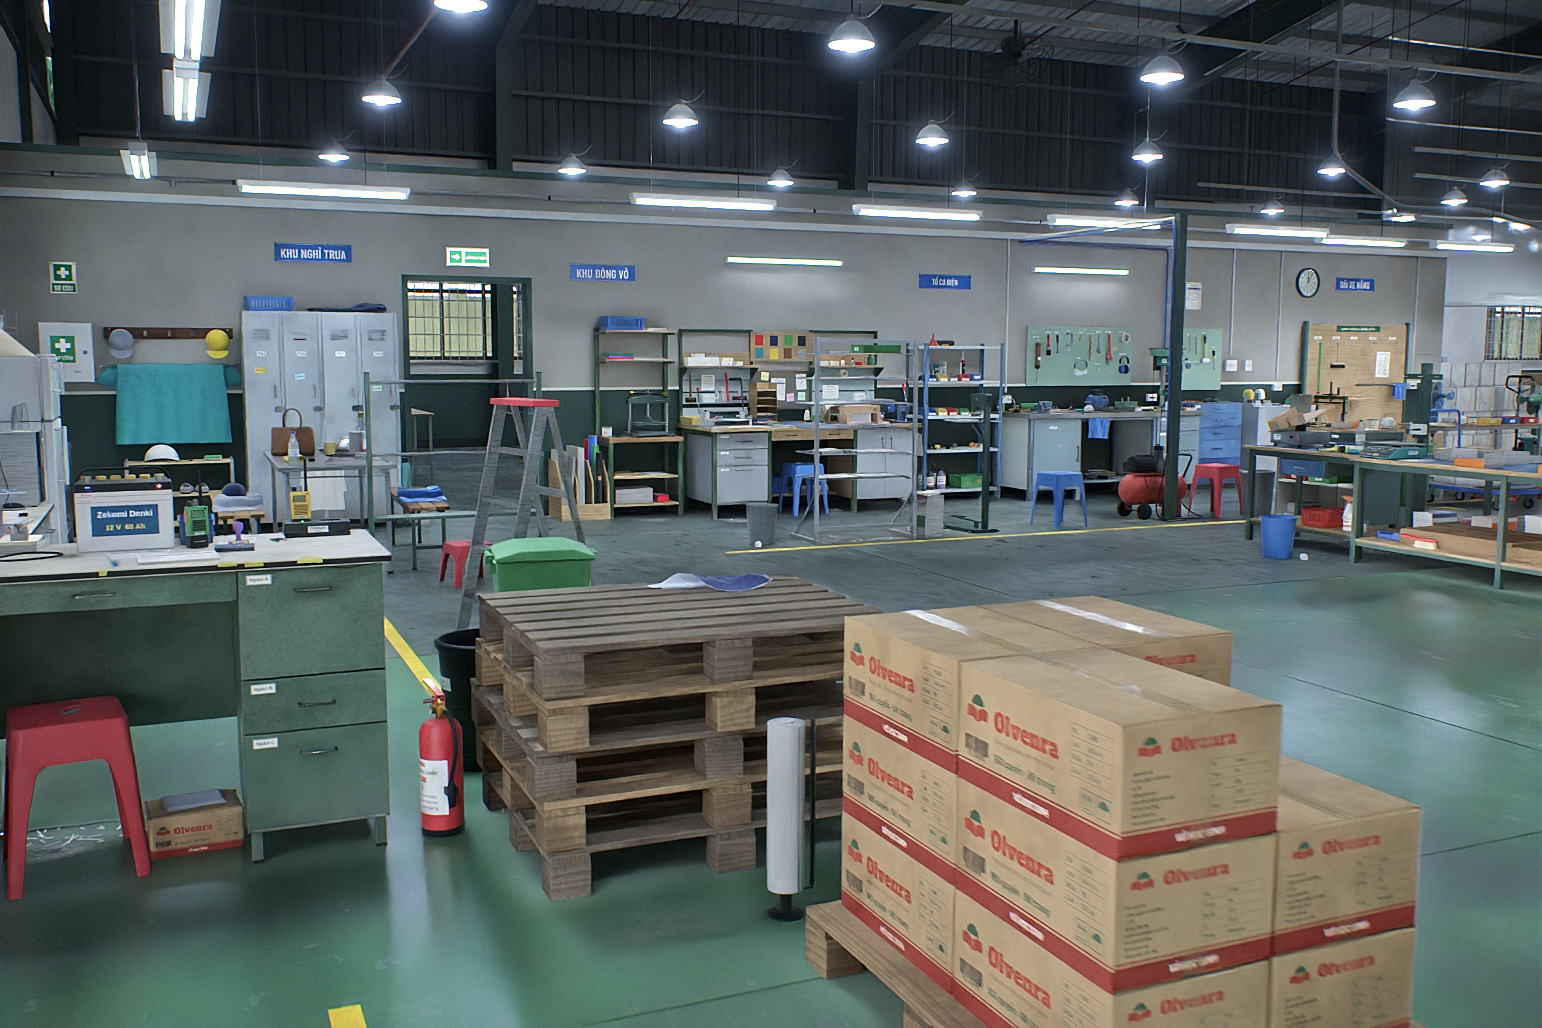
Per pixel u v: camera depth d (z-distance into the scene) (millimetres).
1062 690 2540
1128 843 2331
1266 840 2463
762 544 10544
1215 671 3064
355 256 11470
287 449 9648
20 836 3703
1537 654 6764
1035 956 2566
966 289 13901
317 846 4098
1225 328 15319
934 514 10969
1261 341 15550
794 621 3993
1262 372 15605
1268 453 10642
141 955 3356
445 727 4155
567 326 12269
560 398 12314
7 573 3590
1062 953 2484
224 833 4075
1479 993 3177
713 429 11962
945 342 13683
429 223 11685
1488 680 6222
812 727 3583
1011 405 14275
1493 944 3441
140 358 10891
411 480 11844
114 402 10849
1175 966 2408
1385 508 11534
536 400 6610
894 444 12763
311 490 10361
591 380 12412
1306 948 2543
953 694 2798
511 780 4013
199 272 10998
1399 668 6454
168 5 4745
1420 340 16557
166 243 10878
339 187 10279
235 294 11124
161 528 4041
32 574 3589
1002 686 2628
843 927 3199
